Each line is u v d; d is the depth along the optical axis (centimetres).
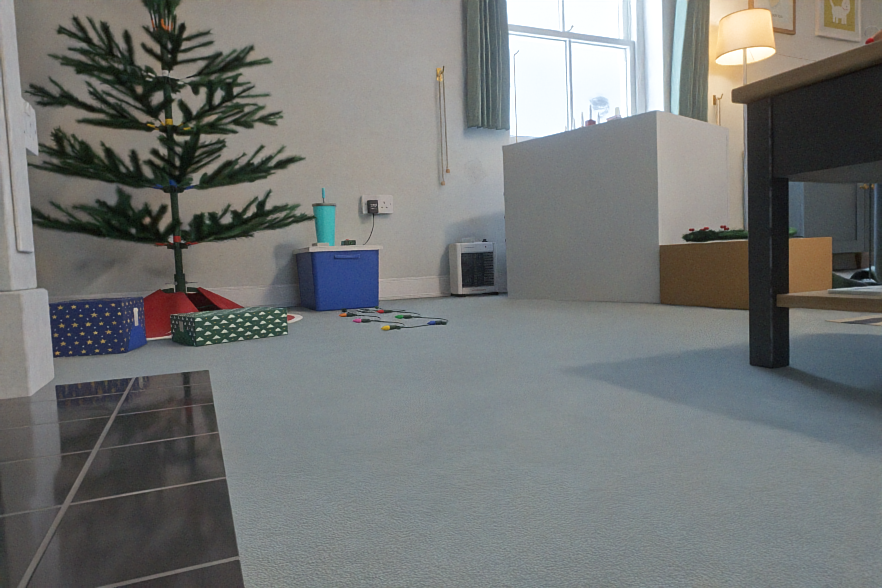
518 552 36.2
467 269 278.7
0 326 85.6
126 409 76.4
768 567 33.4
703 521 39.3
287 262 261.9
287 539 39.2
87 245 231.4
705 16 337.6
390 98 277.6
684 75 339.3
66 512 44.1
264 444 60.3
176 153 163.0
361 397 79.5
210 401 79.0
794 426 59.1
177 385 90.9
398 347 124.1
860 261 406.4
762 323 87.9
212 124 194.3
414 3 280.4
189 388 88.3
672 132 206.4
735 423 60.9
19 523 42.5
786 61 381.3
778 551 35.1
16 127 91.5
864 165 75.9
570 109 338.5
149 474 51.6
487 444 57.3
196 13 243.5
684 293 191.1
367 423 66.6
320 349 125.9
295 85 260.3
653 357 100.4
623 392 76.3
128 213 157.7
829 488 43.8
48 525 41.9
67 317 129.7
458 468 51.1
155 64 238.3
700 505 41.8
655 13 343.8
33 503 46.1
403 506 43.7
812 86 79.2
